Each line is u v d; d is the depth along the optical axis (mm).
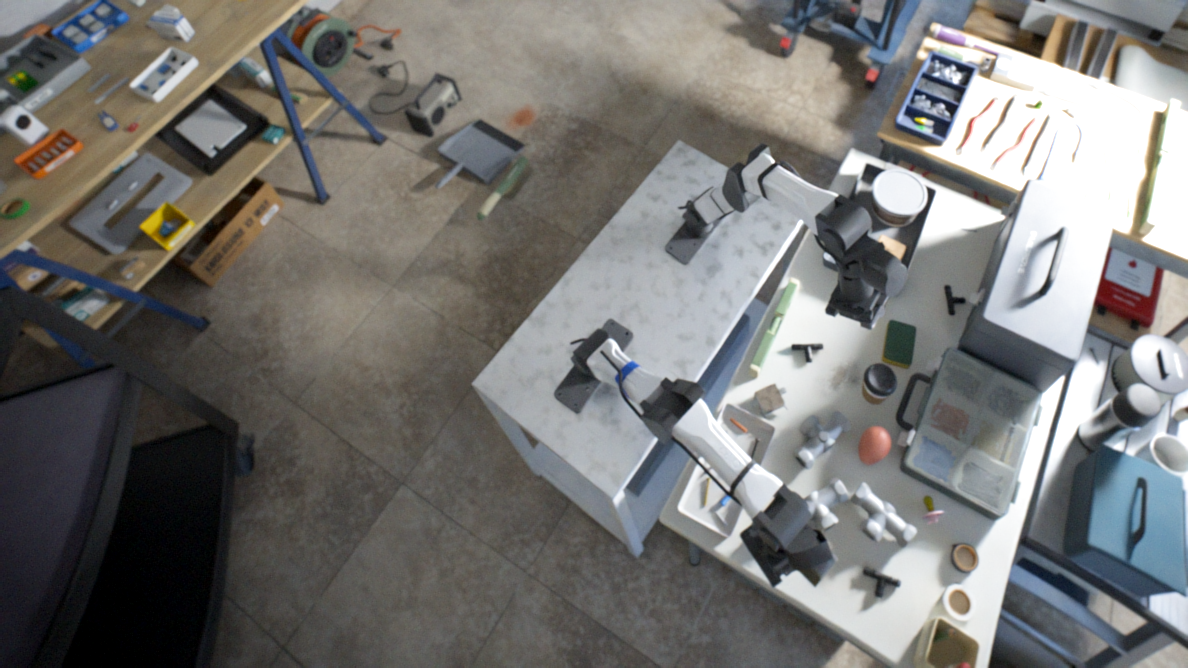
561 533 2123
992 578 1404
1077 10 2728
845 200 1313
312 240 2735
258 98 2713
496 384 1638
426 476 2229
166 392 1879
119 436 1676
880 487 1513
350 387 2401
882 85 3072
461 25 3380
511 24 3372
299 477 2236
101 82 2163
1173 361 1738
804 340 1705
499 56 3255
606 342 1522
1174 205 1804
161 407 2378
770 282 2564
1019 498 1486
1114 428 1614
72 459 1659
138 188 2477
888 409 1606
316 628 2001
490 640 1968
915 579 1410
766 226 1847
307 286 2624
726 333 1697
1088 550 1521
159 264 2317
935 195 1870
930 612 1376
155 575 1933
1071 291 1557
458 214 2777
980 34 2949
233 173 2515
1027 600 1975
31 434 1699
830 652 1923
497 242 2699
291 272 2659
